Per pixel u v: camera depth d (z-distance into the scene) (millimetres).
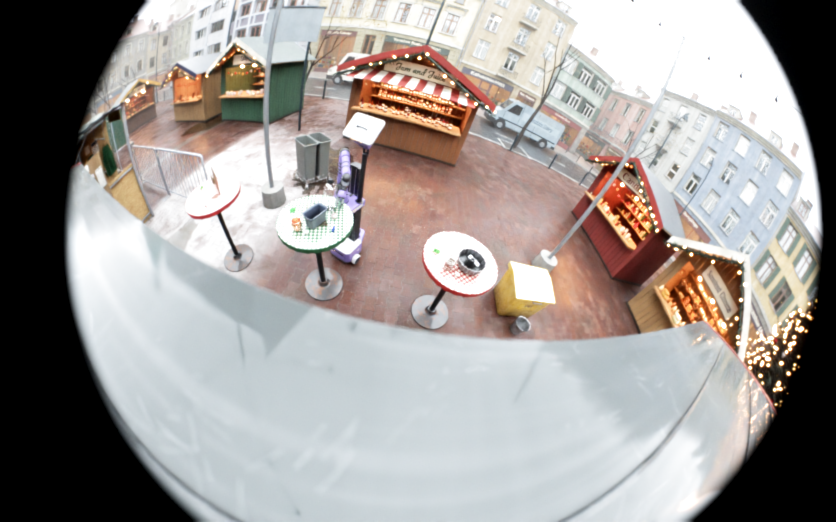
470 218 4325
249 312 112
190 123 3614
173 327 58
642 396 123
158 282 68
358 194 2065
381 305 2419
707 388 103
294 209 1620
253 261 2099
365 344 136
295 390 84
